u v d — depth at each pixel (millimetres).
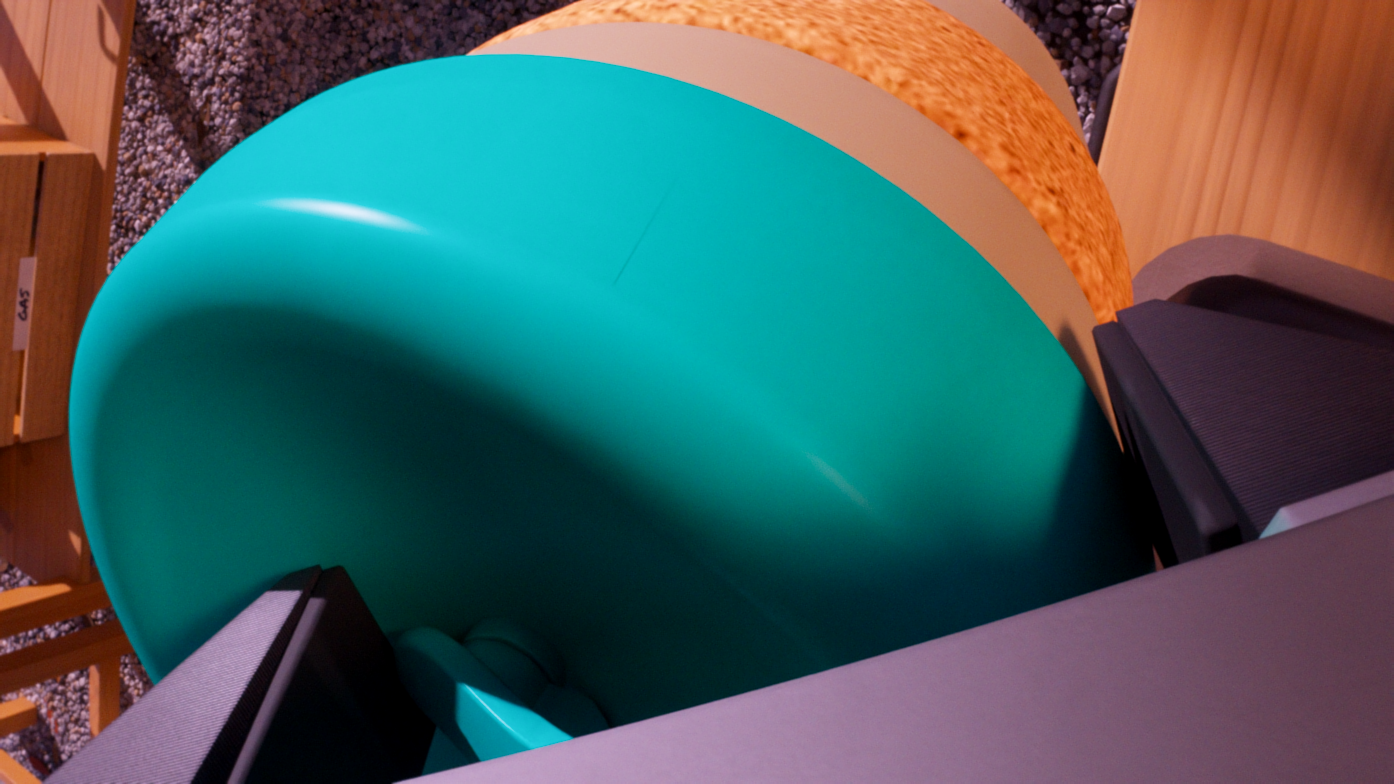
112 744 87
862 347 75
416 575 104
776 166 81
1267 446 69
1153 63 344
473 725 98
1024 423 80
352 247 75
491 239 73
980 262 85
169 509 106
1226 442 71
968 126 108
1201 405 76
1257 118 332
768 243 77
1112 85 427
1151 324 88
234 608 112
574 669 104
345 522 102
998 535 75
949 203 94
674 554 79
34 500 1718
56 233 1536
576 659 103
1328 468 65
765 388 70
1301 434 69
